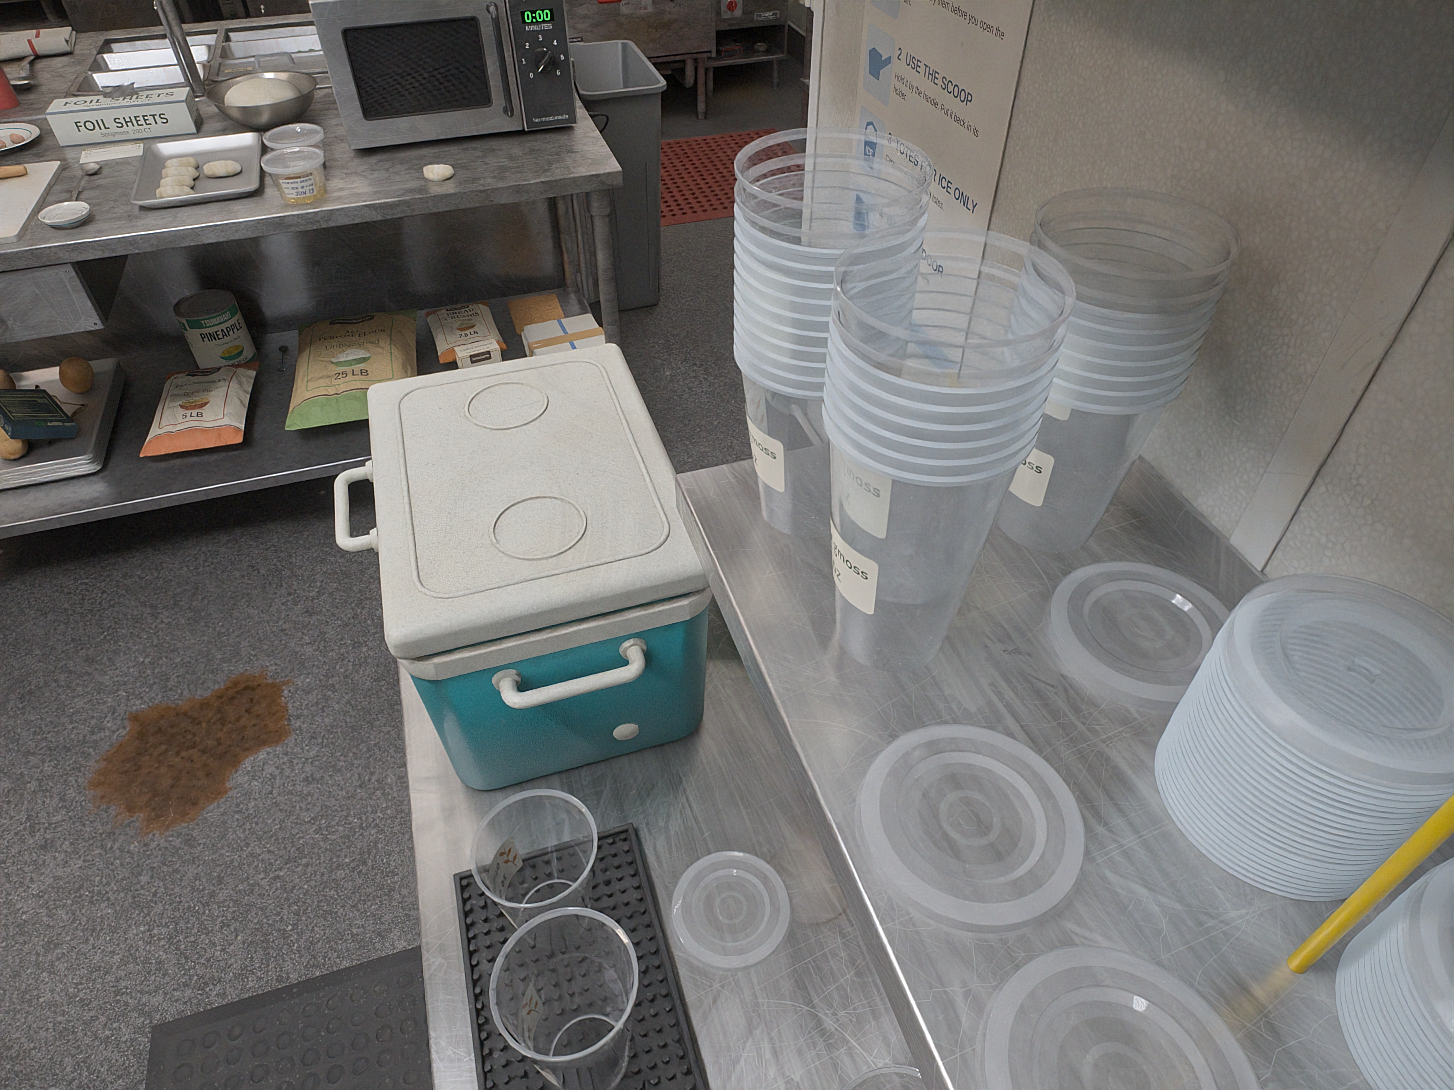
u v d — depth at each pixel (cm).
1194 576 55.9
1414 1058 33.8
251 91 213.2
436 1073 71.8
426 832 86.6
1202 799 42.0
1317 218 44.2
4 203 185.8
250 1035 157.0
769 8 471.0
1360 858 38.6
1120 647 51.9
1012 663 51.2
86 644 220.9
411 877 177.9
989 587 55.4
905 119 78.9
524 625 74.5
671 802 88.7
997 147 67.2
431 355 264.2
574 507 81.7
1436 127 38.1
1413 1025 33.5
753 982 76.5
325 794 191.1
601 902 81.0
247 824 186.3
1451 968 39.1
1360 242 42.4
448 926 80.1
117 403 243.8
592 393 94.4
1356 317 43.1
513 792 89.6
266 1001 161.2
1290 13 43.2
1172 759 44.1
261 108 208.9
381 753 198.2
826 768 46.4
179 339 271.9
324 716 205.3
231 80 221.3
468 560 77.0
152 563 240.7
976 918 40.8
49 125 220.8
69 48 260.5
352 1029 157.6
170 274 259.3
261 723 203.9
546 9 196.5
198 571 238.4
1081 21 56.5
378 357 242.6
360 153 206.8
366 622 225.3
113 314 261.7
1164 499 57.8
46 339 260.6
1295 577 50.1
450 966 77.6
